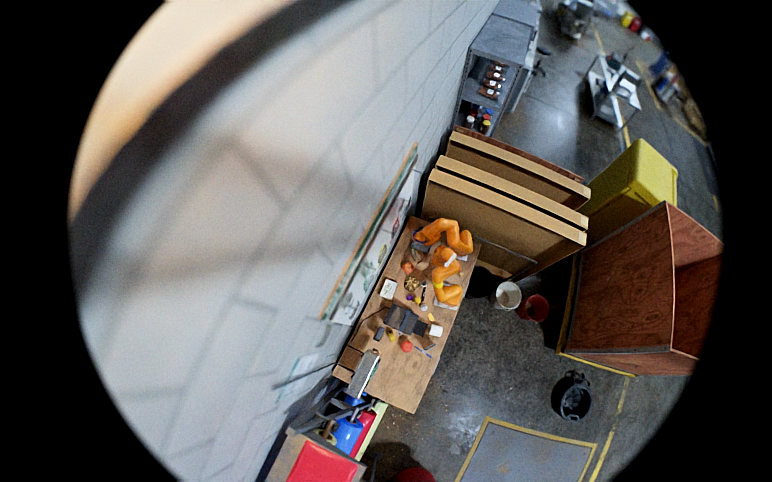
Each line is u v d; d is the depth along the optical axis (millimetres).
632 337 1358
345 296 1113
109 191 149
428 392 2279
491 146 1858
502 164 1986
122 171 156
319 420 1045
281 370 748
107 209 152
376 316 1718
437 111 1449
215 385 418
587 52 5244
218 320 387
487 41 1586
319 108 433
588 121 3887
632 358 1432
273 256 493
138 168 172
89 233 137
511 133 3647
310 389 1235
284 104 347
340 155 594
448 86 1448
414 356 1609
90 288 153
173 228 249
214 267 342
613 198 2096
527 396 2218
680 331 1607
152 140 176
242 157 319
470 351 2436
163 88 162
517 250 2218
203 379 377
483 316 2578
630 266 1661
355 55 451
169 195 228
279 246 501
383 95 663
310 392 1259
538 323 2527
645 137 3855
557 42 5293
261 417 704
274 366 682
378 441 2079
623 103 4289
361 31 424
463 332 2516
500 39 1617
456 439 2074
